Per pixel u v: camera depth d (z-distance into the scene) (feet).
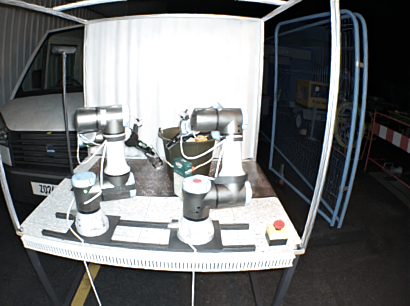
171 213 3.440
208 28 4.709
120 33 4.707
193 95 5.184
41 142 5.729
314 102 17.489
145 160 5.298
